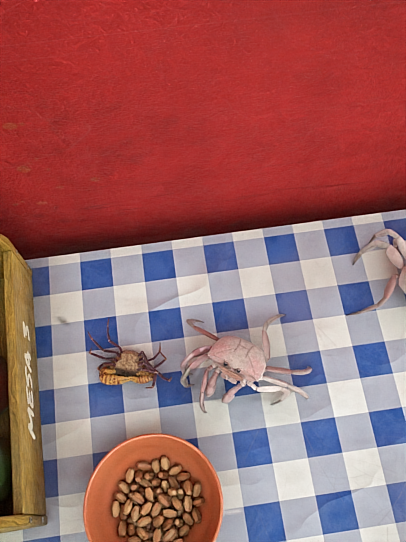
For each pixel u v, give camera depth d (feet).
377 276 1.839
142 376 1.680
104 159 1.546
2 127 1.373
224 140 1.542
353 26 1.230
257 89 1.373
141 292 1.825
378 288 1.824
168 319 1.790
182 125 1.459
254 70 1.312
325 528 1.564
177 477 1.582
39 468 1.583
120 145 1.500
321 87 1.398
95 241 1.973
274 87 1.375
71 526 1.570
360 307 1.800
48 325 1.786
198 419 1.675
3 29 1.114
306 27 1.215
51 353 1.752
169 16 1.139
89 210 1.779
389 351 1.747
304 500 1.591
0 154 1.466
